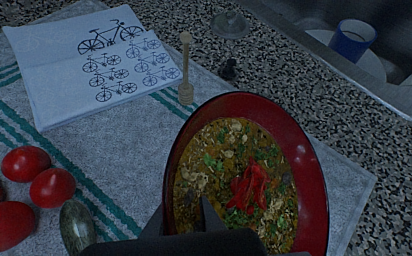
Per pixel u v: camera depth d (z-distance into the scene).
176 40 0.430
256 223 0.214
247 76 0.397
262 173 0.217
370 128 0.360
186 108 0.353
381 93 0.391
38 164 0.266
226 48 0.428
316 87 0.394
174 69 0.365
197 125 0.198
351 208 0.294
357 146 0.343
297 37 0.448
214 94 0.369
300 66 0.416
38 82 0.337
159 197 0.286
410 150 0.345
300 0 0.688
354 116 0.370
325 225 0.234
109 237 0.261
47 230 0.262
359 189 0.307
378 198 0.307
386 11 0.637
